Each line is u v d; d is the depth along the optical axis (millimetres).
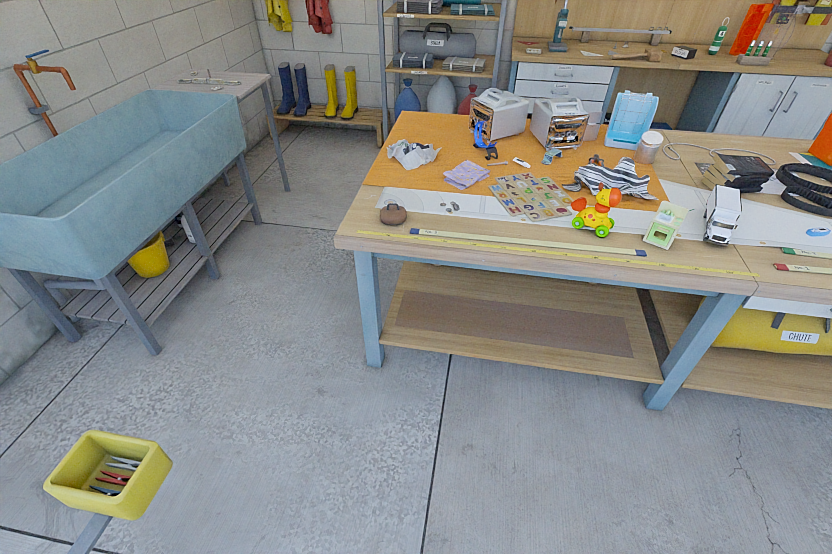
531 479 1635
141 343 2135
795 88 2775
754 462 1684
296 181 3360
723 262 1359
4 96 1827
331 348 2111
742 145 2004
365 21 3481
